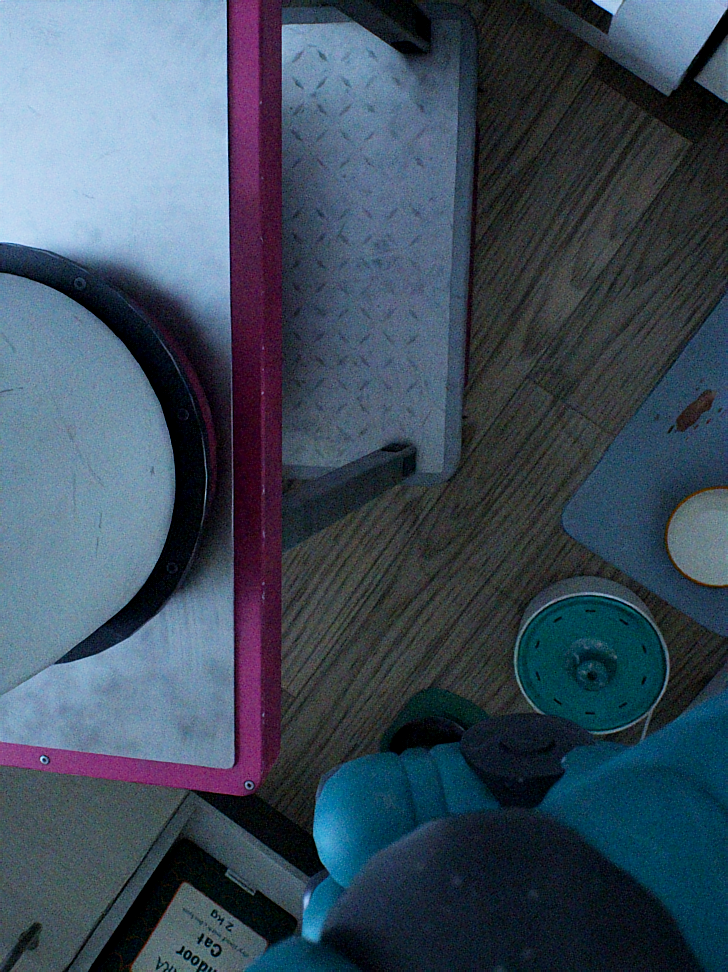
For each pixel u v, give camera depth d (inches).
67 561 12.63
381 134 41.03
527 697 47.71
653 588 48.46
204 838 49.58
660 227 45.12
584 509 48.51
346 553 51.73
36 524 12.23
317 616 52.88
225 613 16.31
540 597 48.46
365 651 52.72
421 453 43.58
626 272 45.84
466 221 41.11
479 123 45.80
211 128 14.64
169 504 14.14
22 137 15.28
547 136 45.30
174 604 16.47
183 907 45.45
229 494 15.84
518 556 49.81
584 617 46.51
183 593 16.39
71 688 17.24
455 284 41.73
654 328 46.11
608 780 2.13
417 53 40.06
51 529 12.39
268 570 16.29
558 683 47.50
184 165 14.84
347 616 52.49
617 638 46.42
